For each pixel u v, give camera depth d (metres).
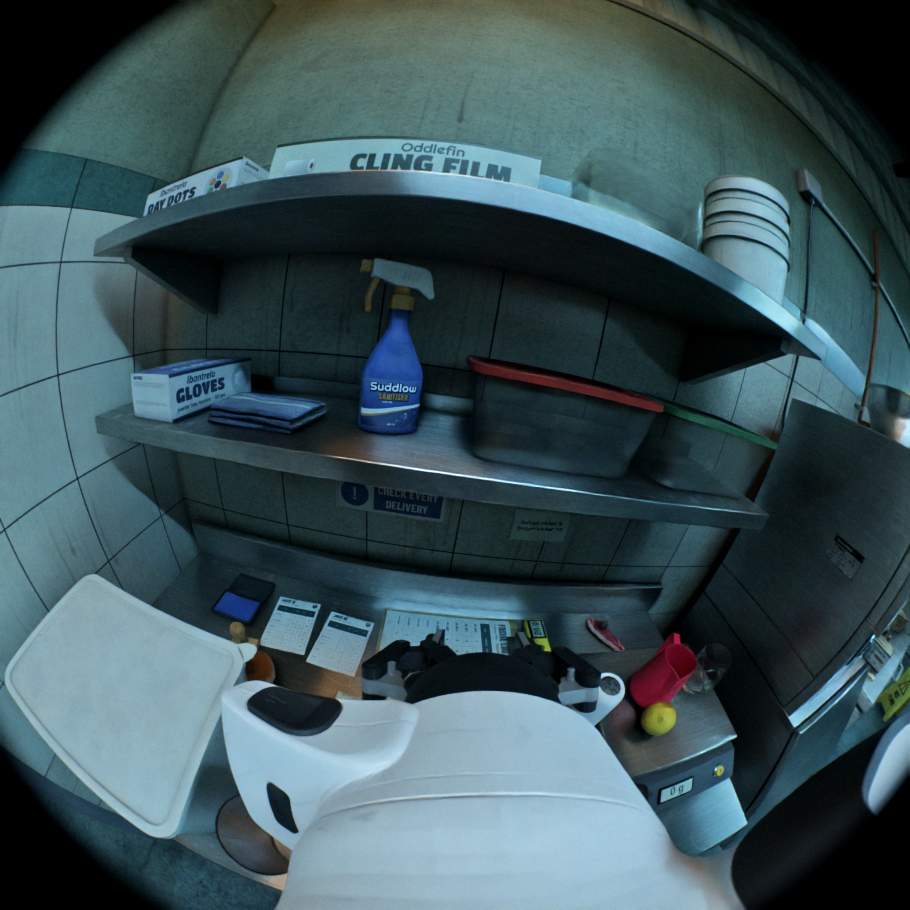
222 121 0.289
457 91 0.323
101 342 0.315
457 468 0.345
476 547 0.698
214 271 0.432
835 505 0.329
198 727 0.199
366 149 0.239
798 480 0.435
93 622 0.227
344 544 0.697
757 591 0.492
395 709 0.070
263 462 0.324
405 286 0.351
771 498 0.508
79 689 0.129
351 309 0.503
